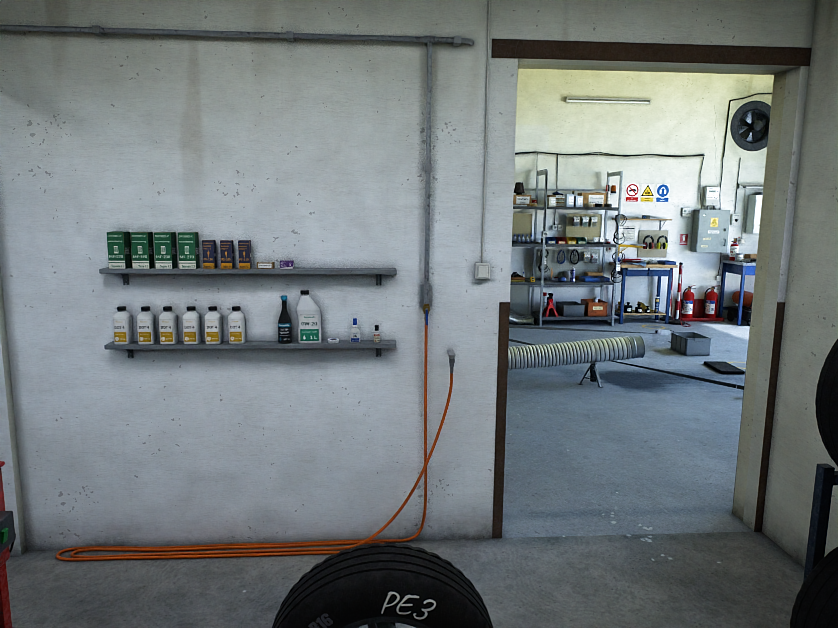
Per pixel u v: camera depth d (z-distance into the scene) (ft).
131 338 9.472
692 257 31.388
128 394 9.751
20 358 9.554
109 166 9.206
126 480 9.964
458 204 9.632
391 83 9.288
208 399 9.848
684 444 14.829
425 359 9.824
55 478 9.882
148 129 9.162
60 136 9.096
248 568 9.591
